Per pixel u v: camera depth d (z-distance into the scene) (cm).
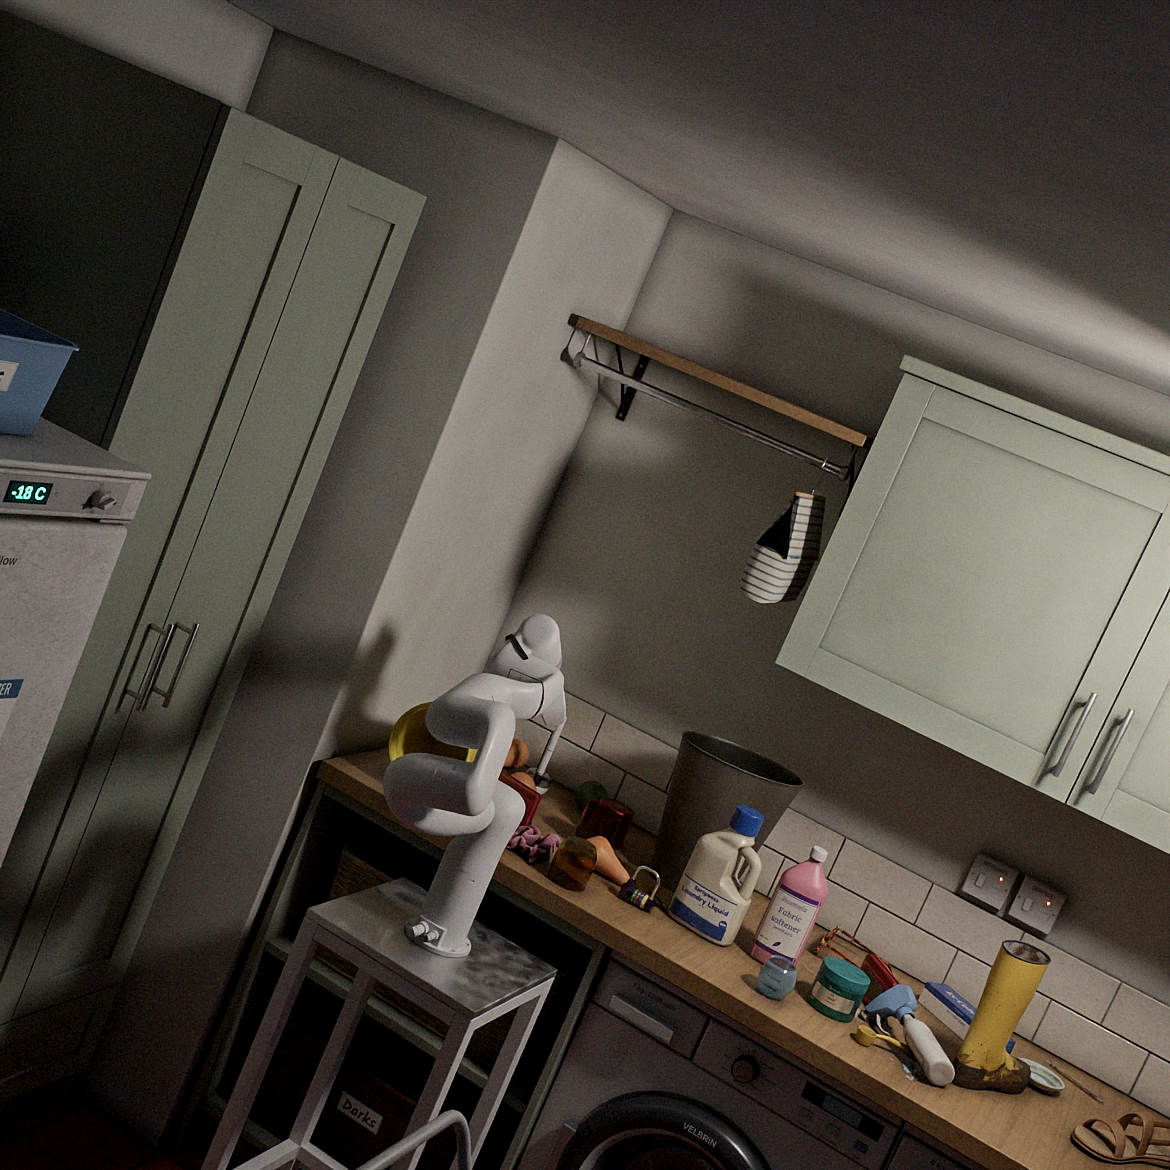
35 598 239.3
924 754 339.6
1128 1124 309.2
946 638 307.8
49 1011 315.7
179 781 320.4
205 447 280.9
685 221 360.0
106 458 247.8
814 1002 300.5
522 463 349.7
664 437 361.9
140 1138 339.8
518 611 375.7
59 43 262.6
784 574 315.1
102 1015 333.5
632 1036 303.6
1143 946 323.2
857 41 121.8
